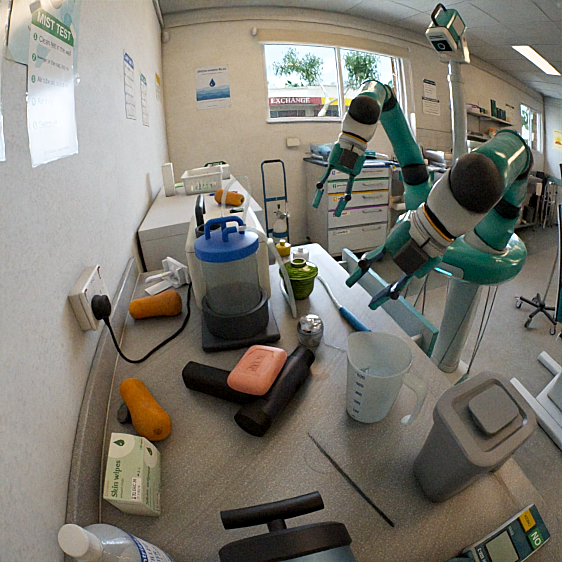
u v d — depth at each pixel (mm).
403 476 289
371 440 356
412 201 958
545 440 804
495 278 705
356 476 306
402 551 187
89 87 509
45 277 339
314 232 2854
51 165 368
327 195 2394
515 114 3063
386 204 2551
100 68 564
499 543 126
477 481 240
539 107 3109
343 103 2627
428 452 258
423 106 2750
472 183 259
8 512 100
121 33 706
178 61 2073
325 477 312
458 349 1162
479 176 251
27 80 241
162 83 2111
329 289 734
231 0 1773
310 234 2976
